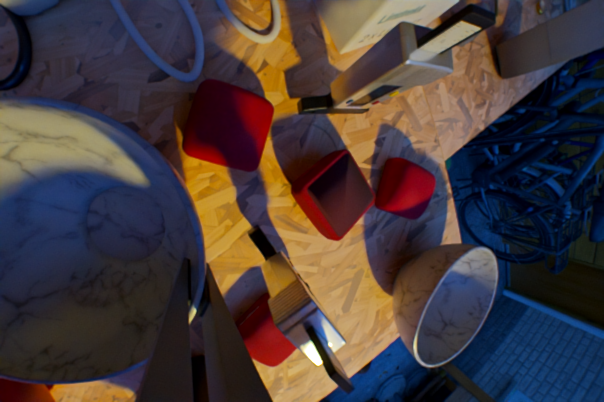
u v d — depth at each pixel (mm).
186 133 102
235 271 151
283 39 135
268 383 178
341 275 182
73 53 97
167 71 112
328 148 159
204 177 135
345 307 190
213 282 96
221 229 143
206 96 99
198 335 149
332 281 180
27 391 90
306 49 142
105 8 98
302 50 141
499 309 2254
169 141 124
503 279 2306
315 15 139
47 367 68
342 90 103
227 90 102
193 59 120
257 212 150
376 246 190
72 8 93
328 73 150
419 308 136
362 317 201
